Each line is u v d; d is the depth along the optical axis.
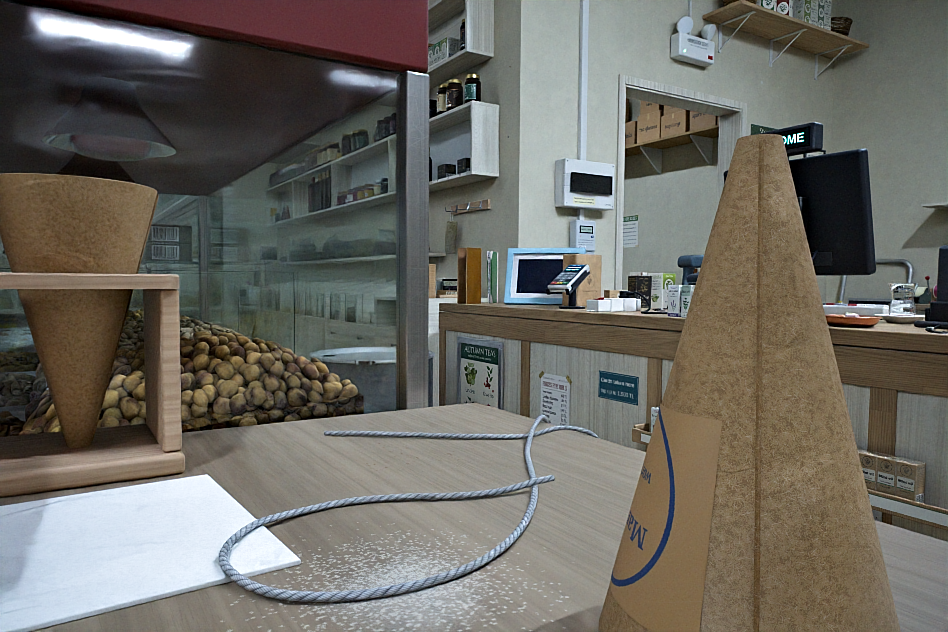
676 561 0.178
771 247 0.181
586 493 0.347
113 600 0.223
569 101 3.490
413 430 0.490
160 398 0.377
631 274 2.555
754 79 4.256
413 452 0.427
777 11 4.088
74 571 0.245
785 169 0.186
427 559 0.263
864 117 4.531
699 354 0.186
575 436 0.475
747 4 3.773
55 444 0.393
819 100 4.629
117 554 0.260
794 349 0.176
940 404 1.214
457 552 0.270
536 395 2.250
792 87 4.464
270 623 0.213
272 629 0.209
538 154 3.404
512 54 3.373
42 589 0.230
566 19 3.451
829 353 0.181
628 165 6.414
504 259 3.479
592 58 3.555
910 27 4.274
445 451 0.430
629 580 0.192
